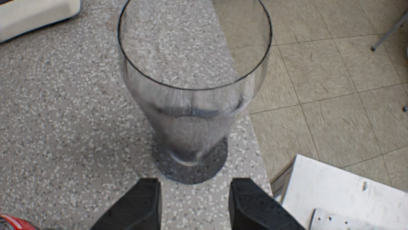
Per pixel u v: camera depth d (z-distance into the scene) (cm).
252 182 14.6
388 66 148.7
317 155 126.9
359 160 126.8
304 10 159.3
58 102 31.1
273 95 137.1
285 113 133.9
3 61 32.9
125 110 31.2
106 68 33.0
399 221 69.8
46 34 34.6
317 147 128.3
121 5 36.8
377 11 165.3
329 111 135.5
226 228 27.1
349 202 71.9
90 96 31.6
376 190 73.4
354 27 157.6
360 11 163.4
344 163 125.9
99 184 28.0
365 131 132.5
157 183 14.4
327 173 74.8
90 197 27.4
